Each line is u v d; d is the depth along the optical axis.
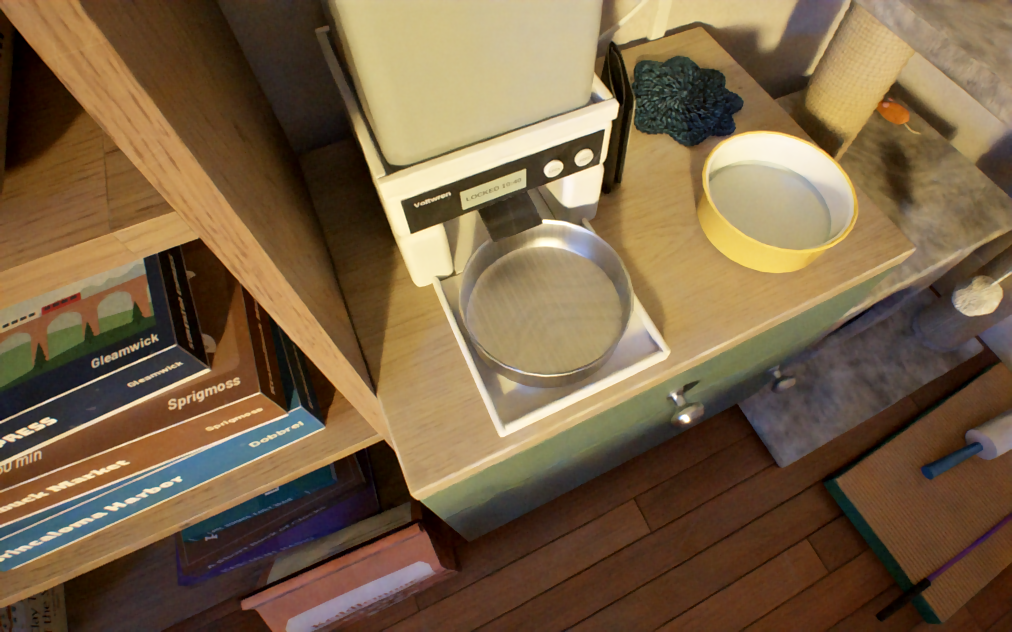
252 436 0.444
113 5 0.161
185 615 0.716
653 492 0.878
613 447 0.628
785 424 0.905
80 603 0.719
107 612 0.715
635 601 0.800
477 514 0.581
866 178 0.754
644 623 0.786
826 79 0.612
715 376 0.550
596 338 0.439
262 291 0.260
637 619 0.789
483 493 0.497
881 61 0.558
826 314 0.556
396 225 0.386
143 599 0.724
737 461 0.904
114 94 0.158
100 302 0.366
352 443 0.498
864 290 0.545
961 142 0.935
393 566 0.587
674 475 0.893
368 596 0.590
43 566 0.441
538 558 0.829
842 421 0.908
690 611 0.794
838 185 0.479
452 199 0.385
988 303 0.543
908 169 0.763
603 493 0.877
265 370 0.415
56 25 0.137
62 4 0.134
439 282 0.454
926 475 0.835
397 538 0.552
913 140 0.792
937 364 0.961
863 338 0.986
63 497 0.391
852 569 0.823
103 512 0.429
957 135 0.936
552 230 0.459
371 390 0.408
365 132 0.368
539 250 0.478
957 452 0.843
